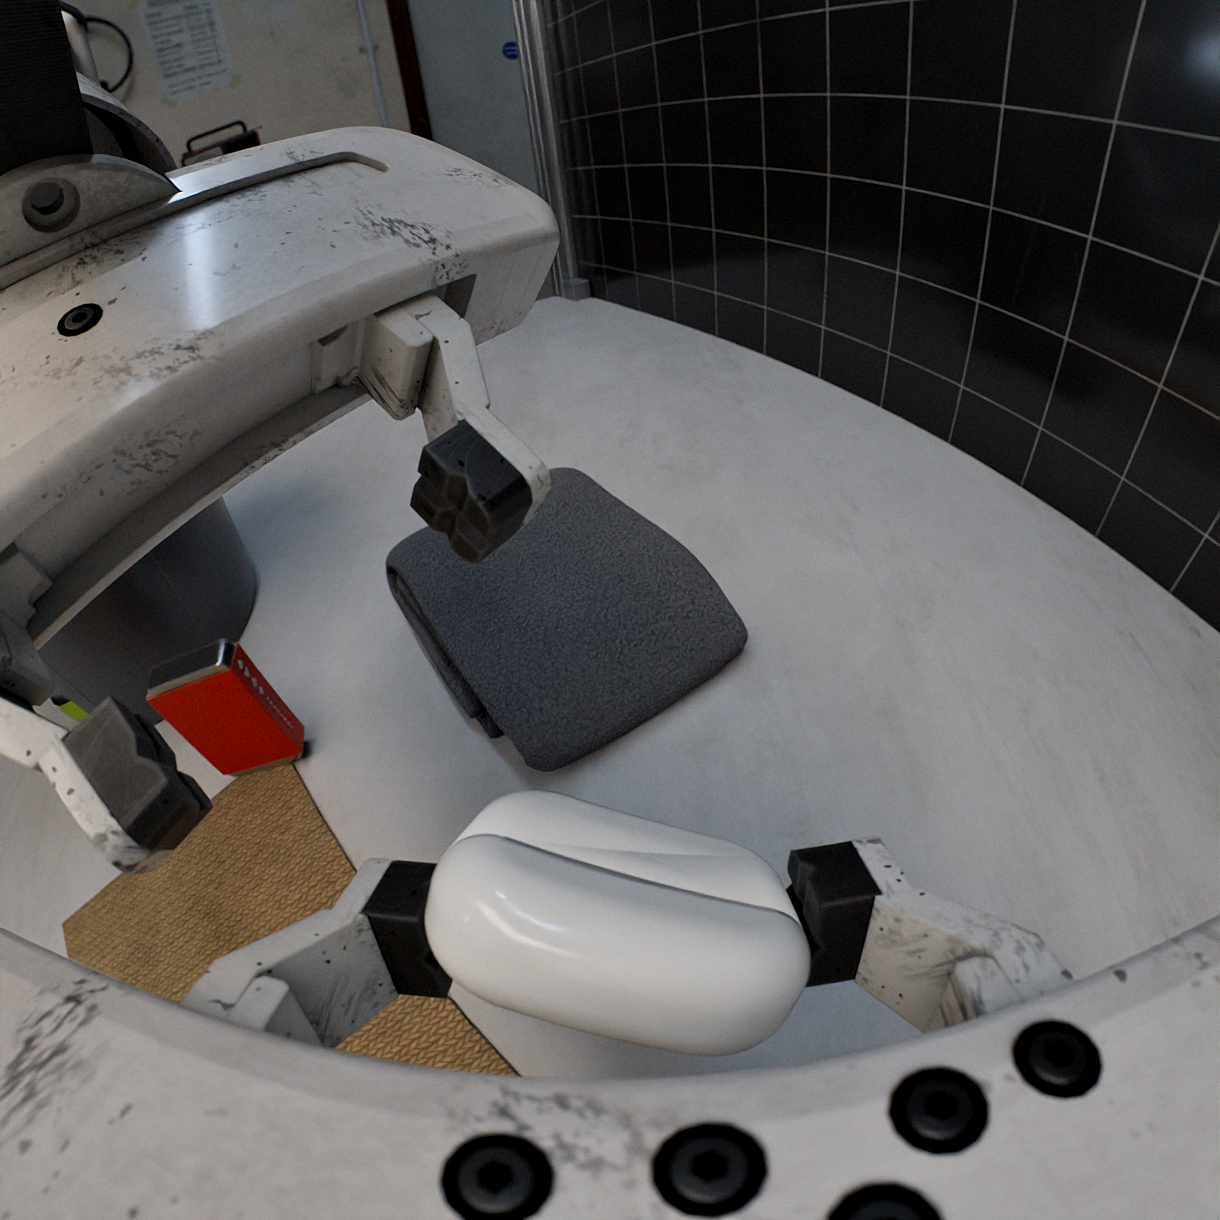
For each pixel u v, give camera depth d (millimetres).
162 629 331
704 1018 56
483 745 331
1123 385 311
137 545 76
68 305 55
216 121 903
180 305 64
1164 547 335
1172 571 334
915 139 341
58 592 67
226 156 79
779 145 463
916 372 506
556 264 918
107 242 63
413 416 659
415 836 293
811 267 542
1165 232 217
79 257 60
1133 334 281
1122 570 369
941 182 350
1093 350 321
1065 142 239
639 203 705
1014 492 453
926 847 255
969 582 379
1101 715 283
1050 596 360
